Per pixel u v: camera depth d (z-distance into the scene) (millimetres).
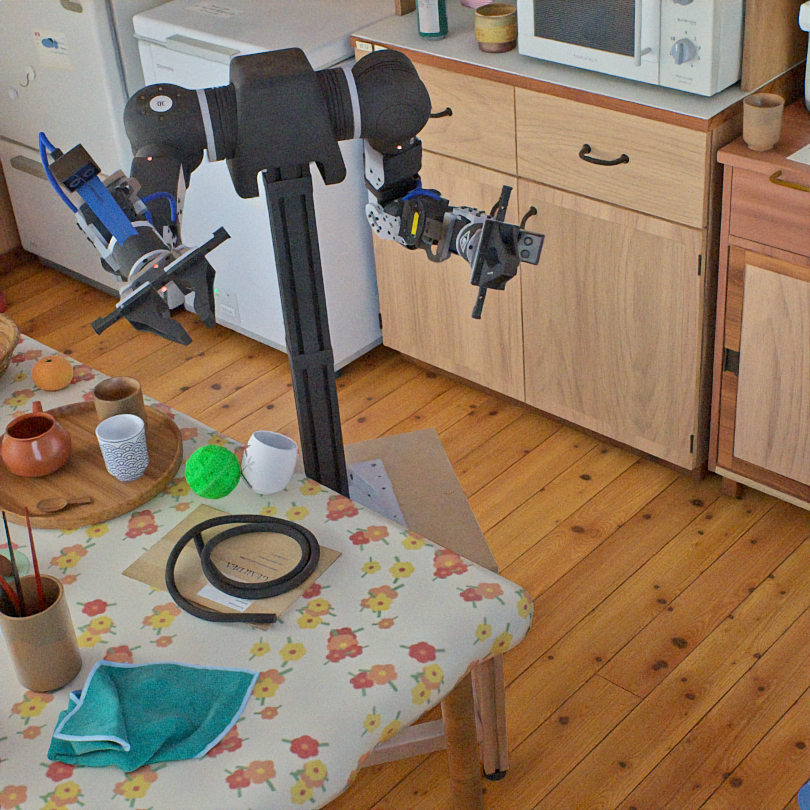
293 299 2080
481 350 3327
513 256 1782
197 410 3511
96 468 2090
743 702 2567
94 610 1839
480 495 3136
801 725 2511
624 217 2845
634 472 3161
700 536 2961
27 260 4253
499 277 1842
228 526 1956
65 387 2300
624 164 2783
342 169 1948
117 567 1908
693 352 2886
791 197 2574
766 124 2566
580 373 3136
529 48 2883
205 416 3486
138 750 1600
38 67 3657
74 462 2108
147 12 3407
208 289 1525
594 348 3071
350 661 1721
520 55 2941
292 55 1926
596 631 2749
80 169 1500
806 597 2782
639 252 2859
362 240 3435
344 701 1658
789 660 2645
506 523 3047
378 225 2145
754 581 2833
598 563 2915
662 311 2890
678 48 2605
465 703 1897
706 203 2707
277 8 3354
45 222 4011
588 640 2731
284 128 1896
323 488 2018
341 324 3481
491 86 2927
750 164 2587
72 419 2205
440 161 3131
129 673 1726
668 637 2720
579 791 2427
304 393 2159
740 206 2659
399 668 1694
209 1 3440
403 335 3501
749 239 2680
